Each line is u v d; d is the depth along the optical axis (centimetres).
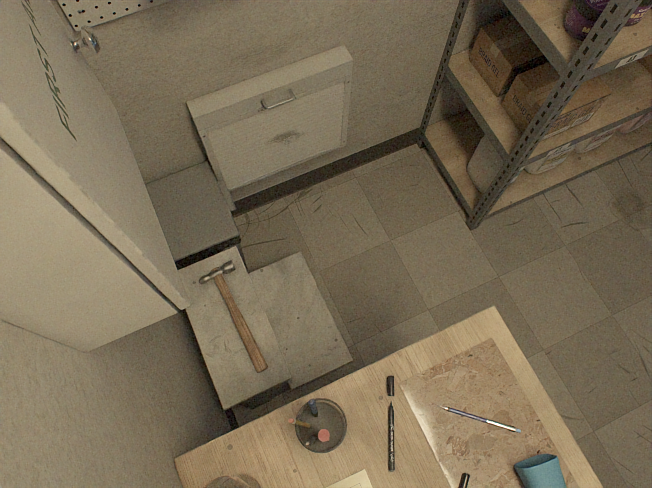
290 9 122.3
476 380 91.4
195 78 128.5
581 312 188.9
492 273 194.0
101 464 58.9
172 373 114.4
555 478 80.3
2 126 29.9
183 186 153.4
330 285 191.5
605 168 211.2
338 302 189.2
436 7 145.2
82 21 99.0
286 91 138.4
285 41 130.9
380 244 197.8
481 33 156.1
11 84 31.6
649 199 206.2
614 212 203.9
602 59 118.5
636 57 122.0
